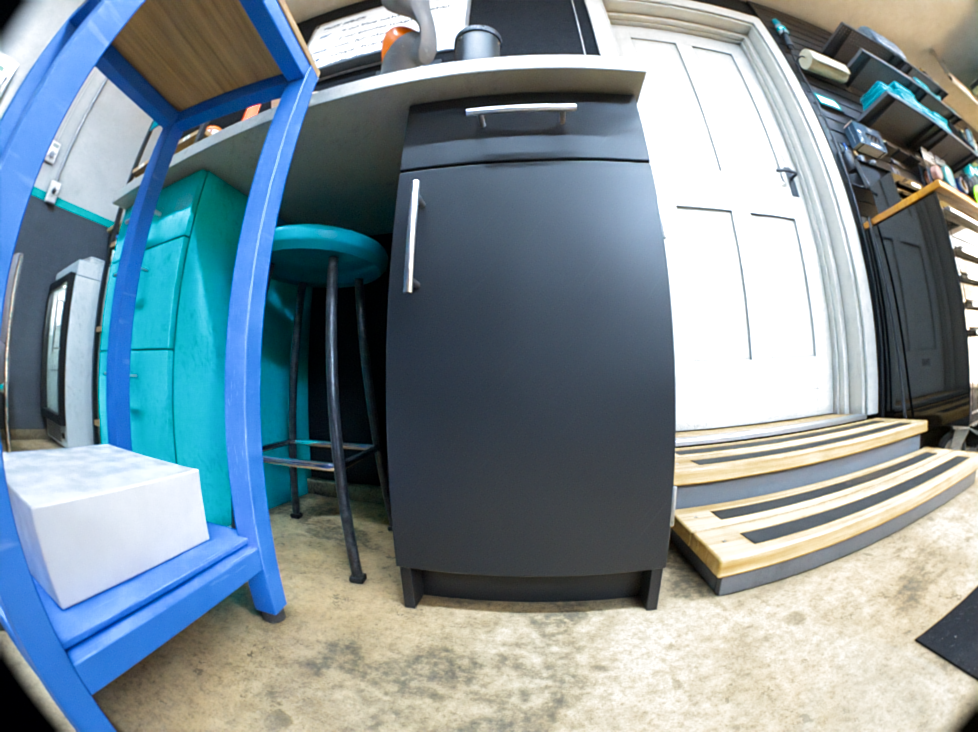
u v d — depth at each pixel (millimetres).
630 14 1295
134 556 198
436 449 489
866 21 842
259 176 432
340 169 750
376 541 749
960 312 518
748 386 1140
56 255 810
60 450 224
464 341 502
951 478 372
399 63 799
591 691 289
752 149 1245
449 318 507
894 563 316
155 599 183
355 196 889
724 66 1304
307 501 970
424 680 311
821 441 744
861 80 969
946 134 709
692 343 1176
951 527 289
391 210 993
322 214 968
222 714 155
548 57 485
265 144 439
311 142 627
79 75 78
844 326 1058
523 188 519
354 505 993
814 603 333
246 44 363
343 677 290
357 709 238
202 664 217
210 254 677
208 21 279
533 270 504
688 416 1151
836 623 264
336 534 758
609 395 478
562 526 463
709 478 702
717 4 1189
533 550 463
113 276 562
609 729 220
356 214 996
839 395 1064
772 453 728
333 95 514
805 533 438
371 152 701
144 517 232
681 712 222
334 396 616
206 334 678
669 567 589
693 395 1157
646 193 503
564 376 486
